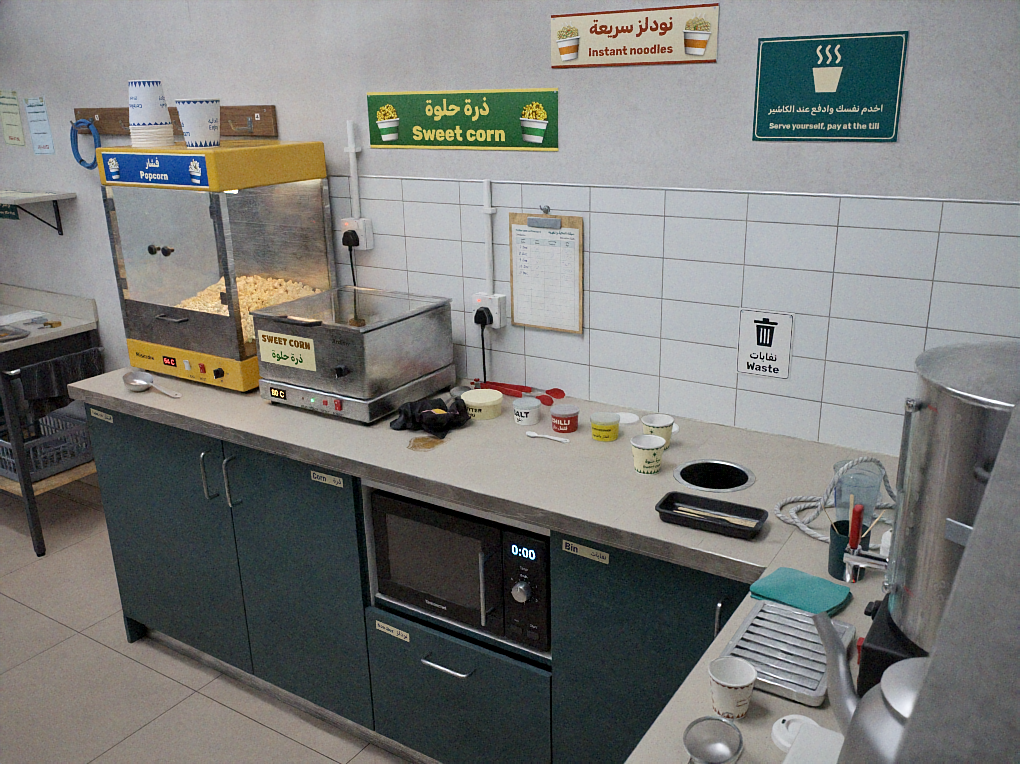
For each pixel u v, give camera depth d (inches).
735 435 84.51
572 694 76.44
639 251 86.64
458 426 87.61
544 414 91.17
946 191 71.00
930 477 41.00
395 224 102.22
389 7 94.66
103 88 124.01
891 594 44.61
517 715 80.83
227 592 100.70
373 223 103.97
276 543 93.18
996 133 68.05
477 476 77.06
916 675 33.77
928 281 73.35
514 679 79.74
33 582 131.64
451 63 92.46
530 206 91.86
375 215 103.46
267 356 93.41
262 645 99.88
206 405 96.36
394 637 87.11
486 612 79.43
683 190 82.46
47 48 128.30
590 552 71.06
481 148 93.22
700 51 78.23
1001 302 70.88
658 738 45.74
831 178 75.42
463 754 86.42
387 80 97.46
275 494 90.95
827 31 72.42
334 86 101.70
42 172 137.60
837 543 59.00
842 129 73.75
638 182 84.95
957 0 67.01
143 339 105.78
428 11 92.21
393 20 94.85
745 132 78.22
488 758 84.61
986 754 16.59
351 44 98.74
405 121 97.53
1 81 136.74
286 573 93.70
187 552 102.86
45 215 140.44
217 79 111.50
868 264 75.52
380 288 106.21
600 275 89.69
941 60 68.66
